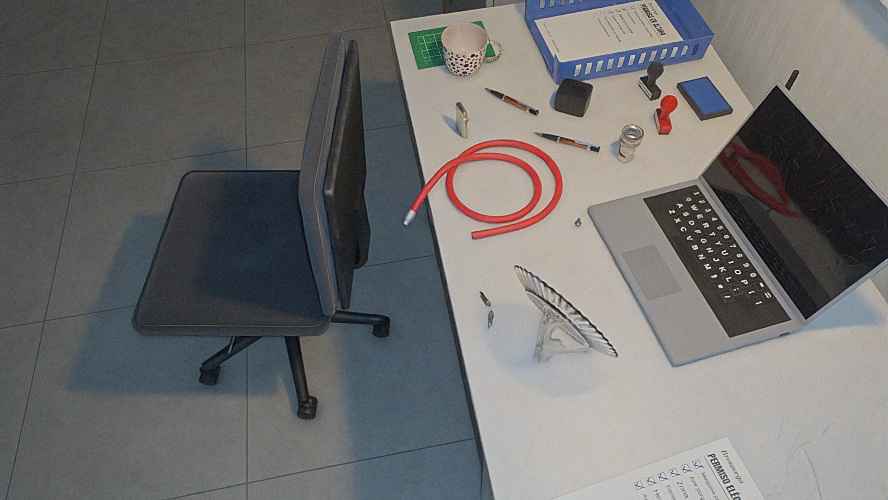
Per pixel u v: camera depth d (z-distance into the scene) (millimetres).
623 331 1034
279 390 1771
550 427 948
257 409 1742
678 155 1248
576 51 1430
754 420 945
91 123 2410
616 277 1093
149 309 1404
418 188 2174
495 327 1046
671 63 1393
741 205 1104
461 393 1747
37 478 1659
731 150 1117
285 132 2351
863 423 938
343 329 1873
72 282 2002
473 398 978
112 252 2063
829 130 1184
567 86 1295
